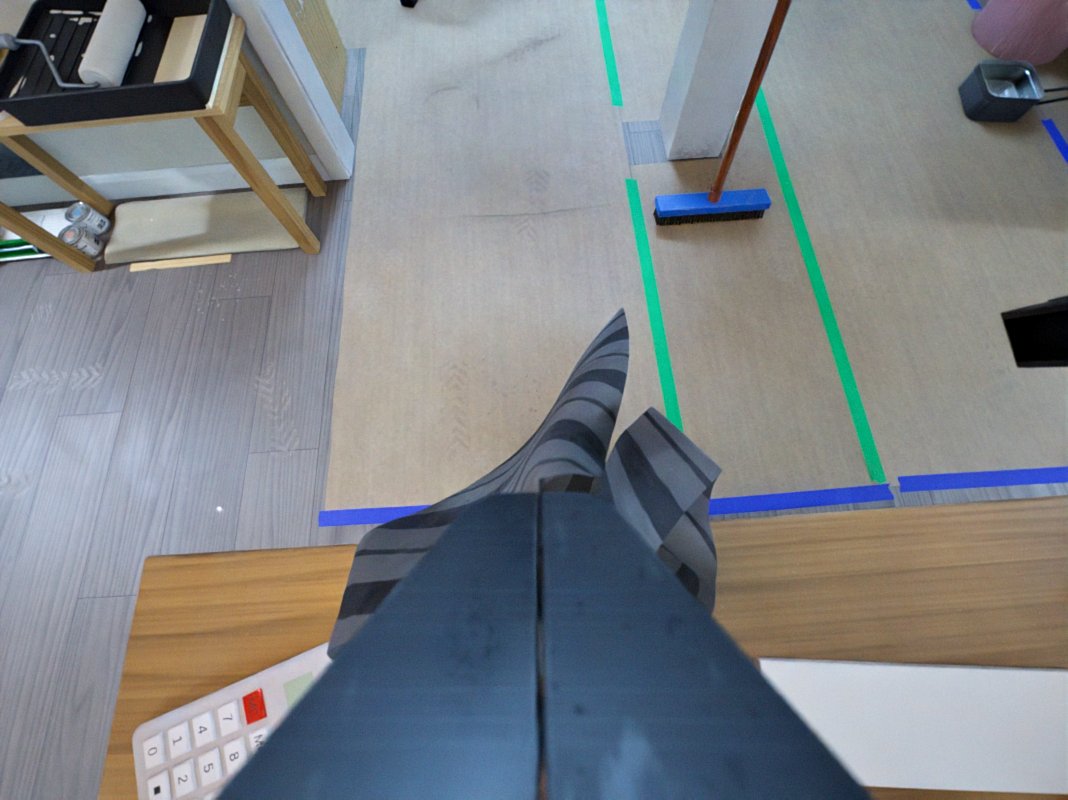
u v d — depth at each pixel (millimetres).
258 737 278
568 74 1535
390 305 1259
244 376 1206
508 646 63
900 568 312
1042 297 1189
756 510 1039
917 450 1070
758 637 302
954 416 1093
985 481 1039
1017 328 197
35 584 1048
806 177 1350
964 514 322
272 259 1329
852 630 301
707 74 1137
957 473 1048
